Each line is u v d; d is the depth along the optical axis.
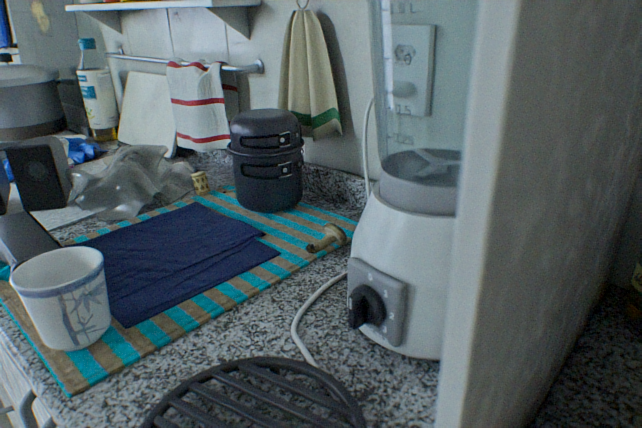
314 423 0.357
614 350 0.443
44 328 0.430
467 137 0.168
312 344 0.463
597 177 0.311
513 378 0.279
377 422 0.375
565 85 0.199
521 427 0.348
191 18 0.935
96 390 0.415
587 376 0.414
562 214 0.261
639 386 0.402
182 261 0.604
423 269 0.394
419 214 0.397
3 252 0.594
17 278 0.433
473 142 0.167
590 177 0.293
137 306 0.520
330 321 0.495
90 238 0.682
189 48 0.974
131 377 0.429
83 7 1.012
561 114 0.206
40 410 0.673
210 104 0.881
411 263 0.398
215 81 0.862
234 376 0.426
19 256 0.524
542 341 0.319
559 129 0.210
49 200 0.771
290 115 0.705
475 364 0.209
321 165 0.823
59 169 0.776
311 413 0.364
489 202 0.171
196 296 0.538
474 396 0.222
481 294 0.188
